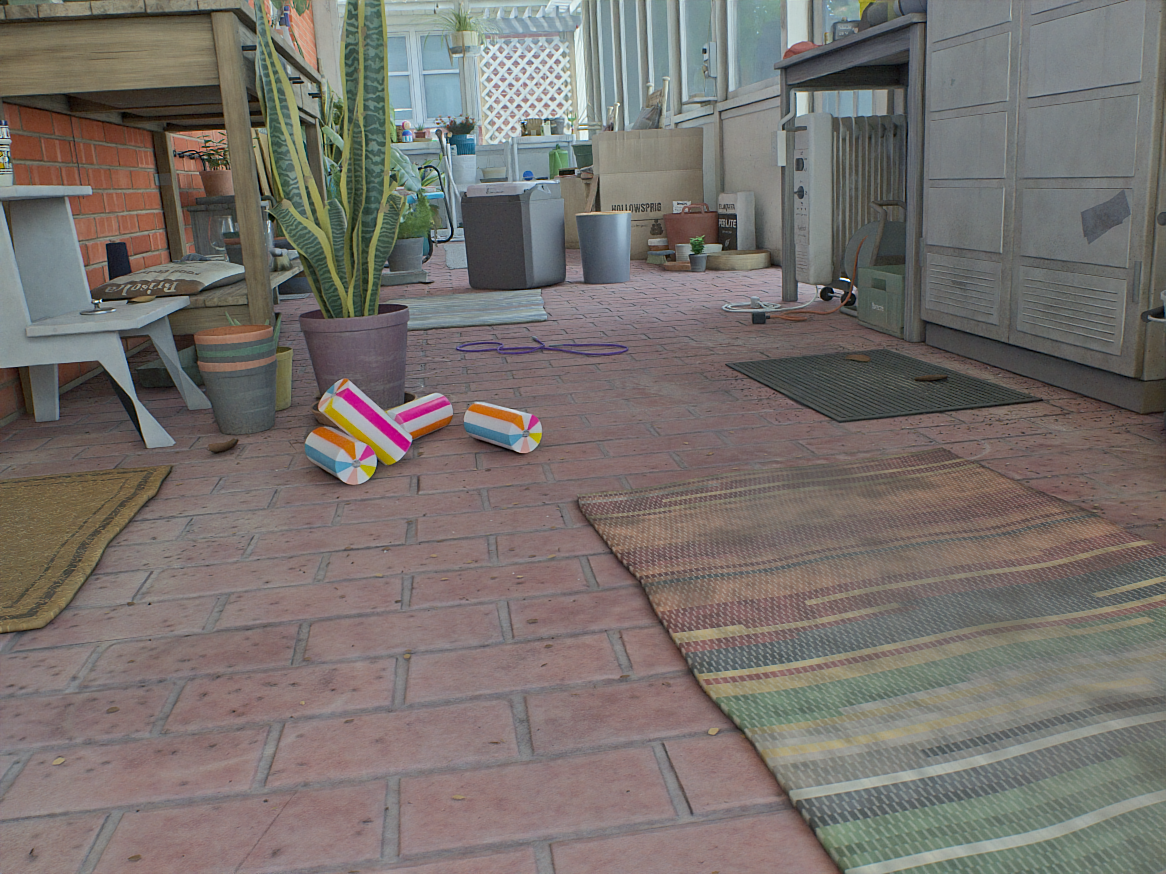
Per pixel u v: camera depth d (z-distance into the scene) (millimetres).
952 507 1293
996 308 2106
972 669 879
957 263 2250
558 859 671
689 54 6276
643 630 1005
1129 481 1372
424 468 1633
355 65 1800
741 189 5247
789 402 1953
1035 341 1979
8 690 945
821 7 4194
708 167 5840
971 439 1624
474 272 4394
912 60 2378
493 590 1127
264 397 1935
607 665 937
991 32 2028
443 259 6391
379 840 700
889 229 2935
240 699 907
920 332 2522
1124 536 1154
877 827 670
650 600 1064
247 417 1924
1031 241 1956
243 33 2254
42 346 1797
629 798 734
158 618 1097
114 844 708
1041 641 922
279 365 2100
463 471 1602
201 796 763
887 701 833
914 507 1303
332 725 855
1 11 2020
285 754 813
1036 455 1517
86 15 2050
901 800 697
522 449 1684
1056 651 902
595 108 9458
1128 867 620
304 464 1696
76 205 2674
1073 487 1361
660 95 6030
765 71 4899
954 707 819
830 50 2820
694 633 973
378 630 1038
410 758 799
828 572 1110
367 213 1955
